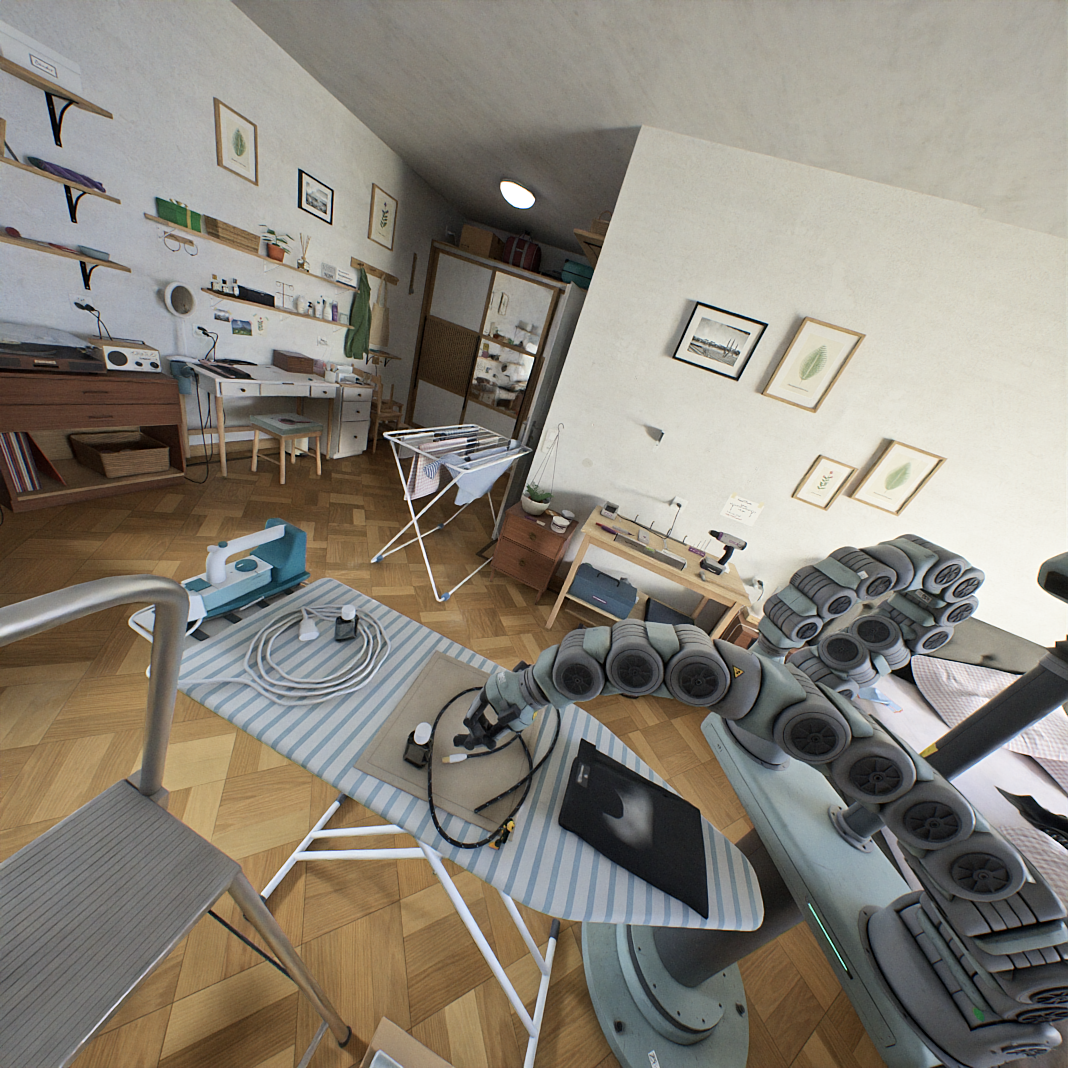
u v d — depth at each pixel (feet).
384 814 1.759
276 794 3.974
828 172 5.484
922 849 1.364
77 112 5.764
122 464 7.099
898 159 4.861
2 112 5.220
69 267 6.318
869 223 5.528
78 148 5.908
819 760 1.378
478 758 2.111
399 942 3.340
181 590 1.101
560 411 7.950
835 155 5.167
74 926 1.429
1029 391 5.738
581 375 7.564
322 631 2.522
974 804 4.588
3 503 6.057
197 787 3.815
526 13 4.756
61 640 4.607
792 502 7.309
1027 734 5.760
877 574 2.151
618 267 6.727
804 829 2.525
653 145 6.006
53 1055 1.209
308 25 6.583
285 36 7.159
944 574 2.214
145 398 6.829
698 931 3.158
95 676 4.386
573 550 8.995
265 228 8.671
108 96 5.961
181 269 7.631
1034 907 1.313
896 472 6.561
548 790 2.086
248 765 4.116
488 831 1.820
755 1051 3.469
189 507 7.545
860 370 6.136
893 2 3.304
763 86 4.548
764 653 2.540
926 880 1.455
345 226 10.390
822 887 2.227
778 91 4.541
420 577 8.001
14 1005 1.258
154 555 6.207
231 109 7.249
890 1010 1.828
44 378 5.648
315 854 3.391
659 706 6.962
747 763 2.870
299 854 3.519
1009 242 5.294
